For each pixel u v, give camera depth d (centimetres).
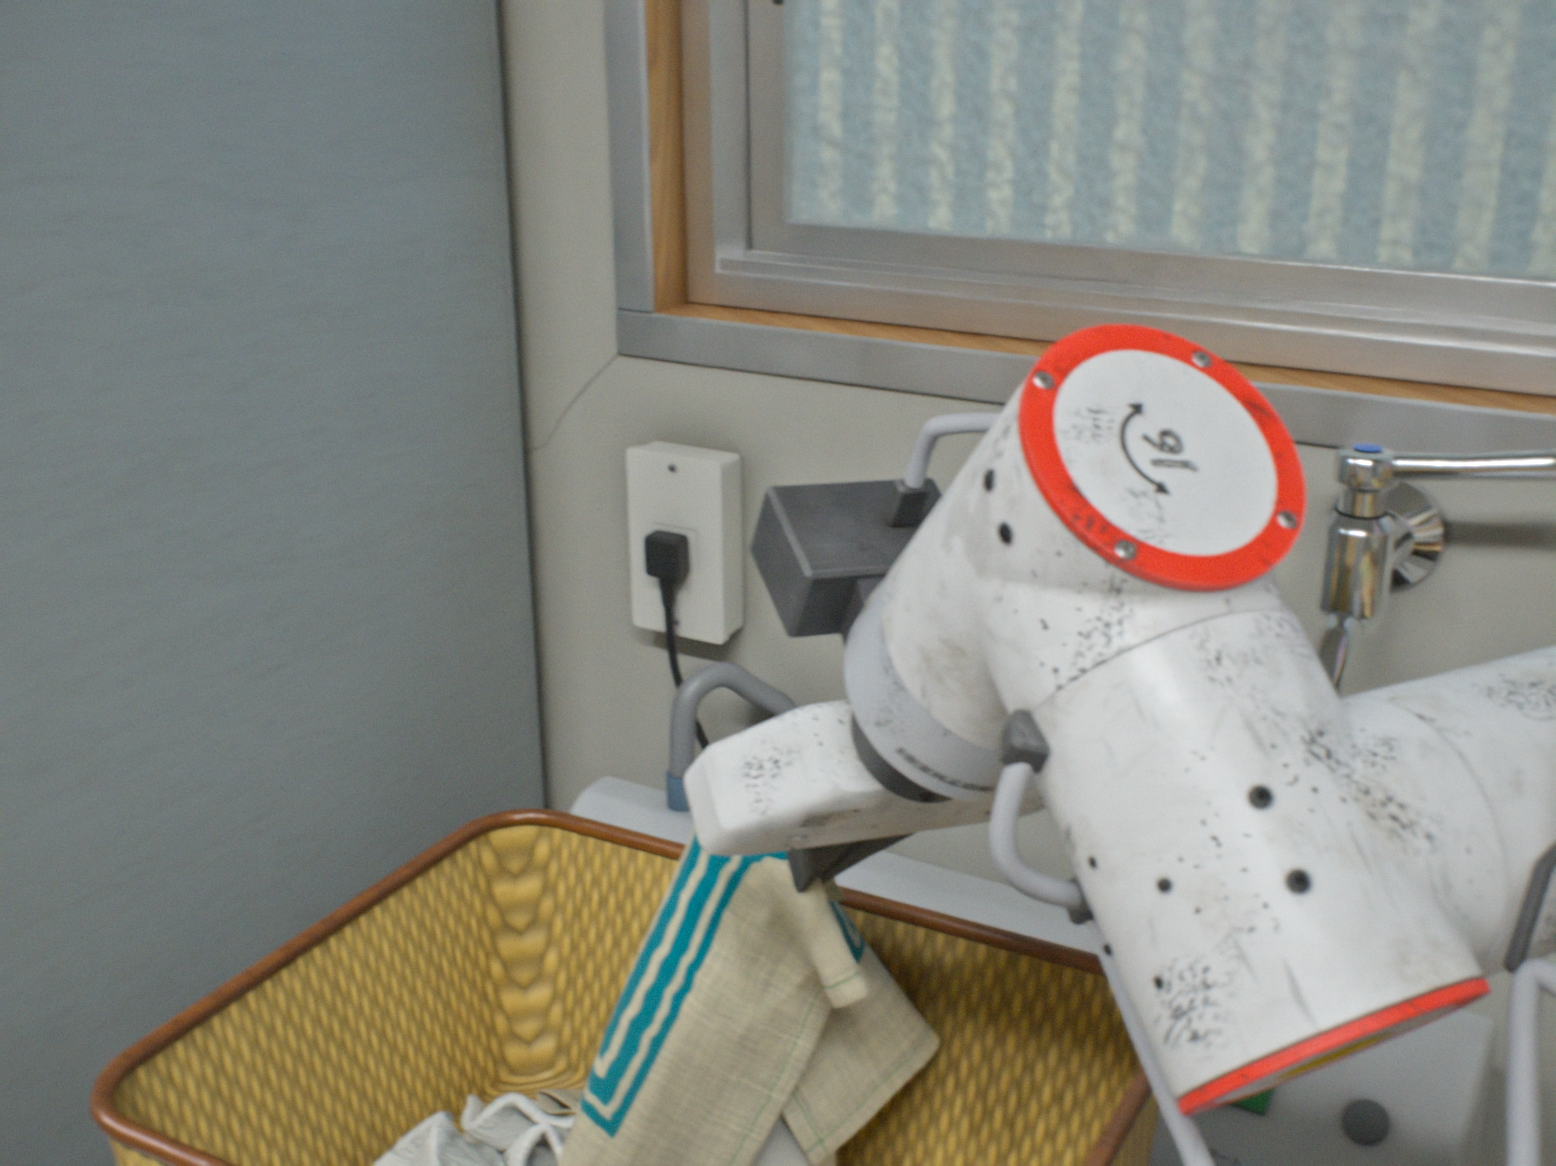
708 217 107.6
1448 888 41.0
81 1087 91.5
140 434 87.6
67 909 88.7
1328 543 82.2
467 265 106.8
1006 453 43.5
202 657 93.7
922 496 59.3
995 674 45.9
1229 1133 84.8
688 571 108.1
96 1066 92.1
